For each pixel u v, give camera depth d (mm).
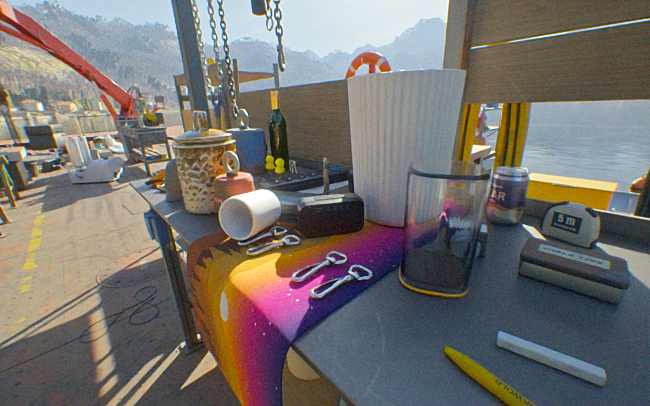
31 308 1626
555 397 245
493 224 584
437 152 516
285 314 346
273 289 394
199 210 690
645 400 239
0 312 1603
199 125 674
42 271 2008
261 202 540
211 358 1254
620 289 341
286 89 1262
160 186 915
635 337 301
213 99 1773
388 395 252
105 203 3469
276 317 344
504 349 293
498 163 794
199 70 1155
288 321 335
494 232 549
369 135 528
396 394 252
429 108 478
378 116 504
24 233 2674
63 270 2011
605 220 527
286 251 503
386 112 494
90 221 2907
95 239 2486
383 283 408
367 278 403
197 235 588
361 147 556
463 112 832
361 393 255
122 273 1935
